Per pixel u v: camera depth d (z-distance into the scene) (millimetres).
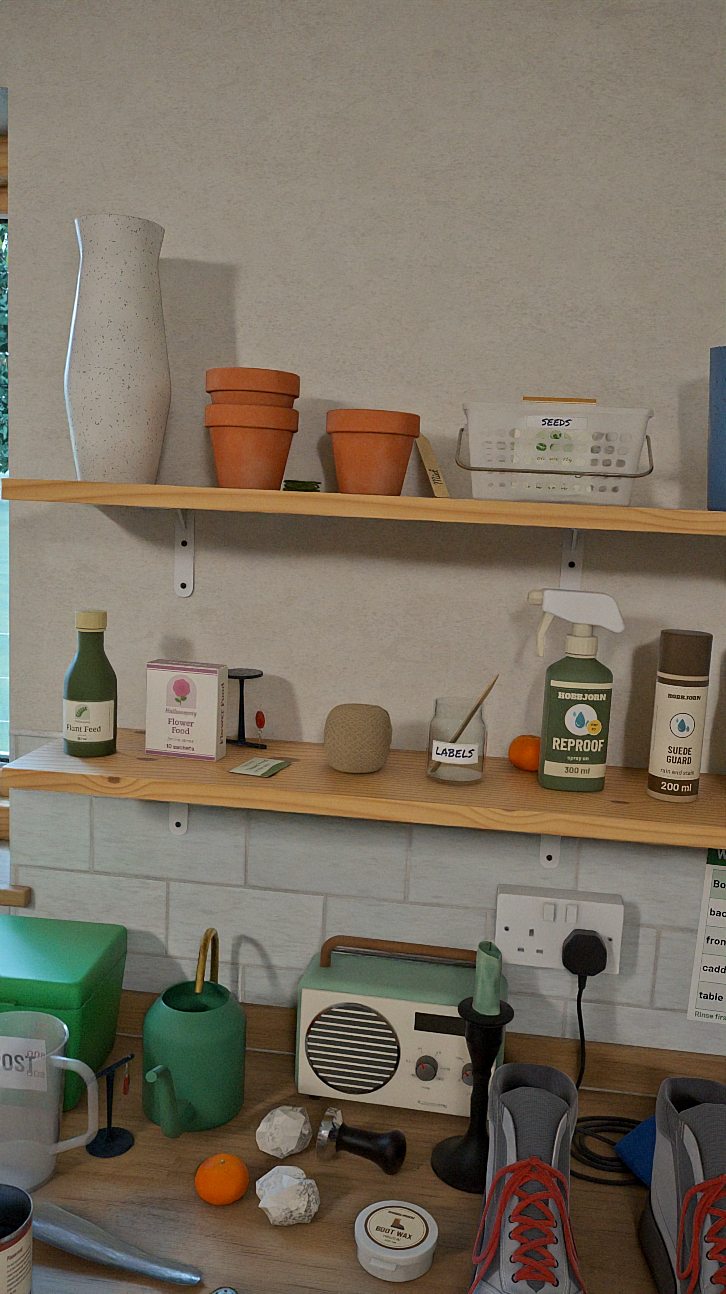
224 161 1197
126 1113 1179
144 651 1292
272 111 1183
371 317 1200
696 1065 1252
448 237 1176
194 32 1182
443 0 1143
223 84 1186
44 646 1308
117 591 1286
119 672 1300
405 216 1179
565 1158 925
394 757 1222
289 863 1305
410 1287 938
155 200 1214
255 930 1324
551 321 1174
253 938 1326
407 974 1223
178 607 1278
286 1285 933
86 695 1142
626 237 1151
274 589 1259
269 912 1318
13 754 1335
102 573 1285
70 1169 1078
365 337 1204
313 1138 1150
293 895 1311
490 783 1127
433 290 1186
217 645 1278
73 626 1300
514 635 1228
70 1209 1018
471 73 1149
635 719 1223
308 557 1248
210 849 1317
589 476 1066
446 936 1291
